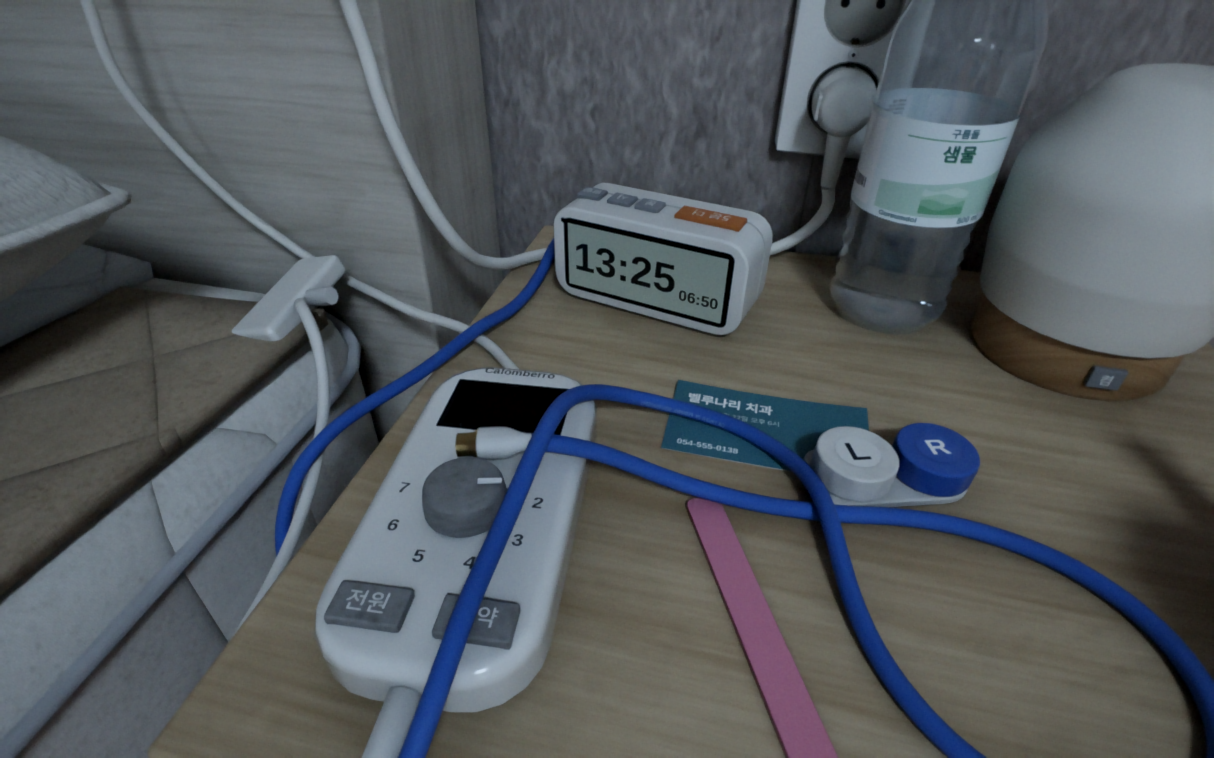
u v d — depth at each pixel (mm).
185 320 356
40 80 388
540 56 432
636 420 308
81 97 388
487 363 344
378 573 213
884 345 356
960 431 301
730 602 228
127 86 333
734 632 222
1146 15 343
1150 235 262
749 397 320
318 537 254
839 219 446
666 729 197
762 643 216
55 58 376
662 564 244
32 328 342
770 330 368
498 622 195
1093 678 209
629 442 296
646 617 226
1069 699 203
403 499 238
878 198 327
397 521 228
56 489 258
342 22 322
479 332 350
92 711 251
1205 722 194
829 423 305
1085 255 280
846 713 200
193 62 356
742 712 201
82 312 363
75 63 375
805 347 355
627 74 425
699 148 441
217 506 302
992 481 276
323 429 306
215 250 433
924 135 299
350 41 327
